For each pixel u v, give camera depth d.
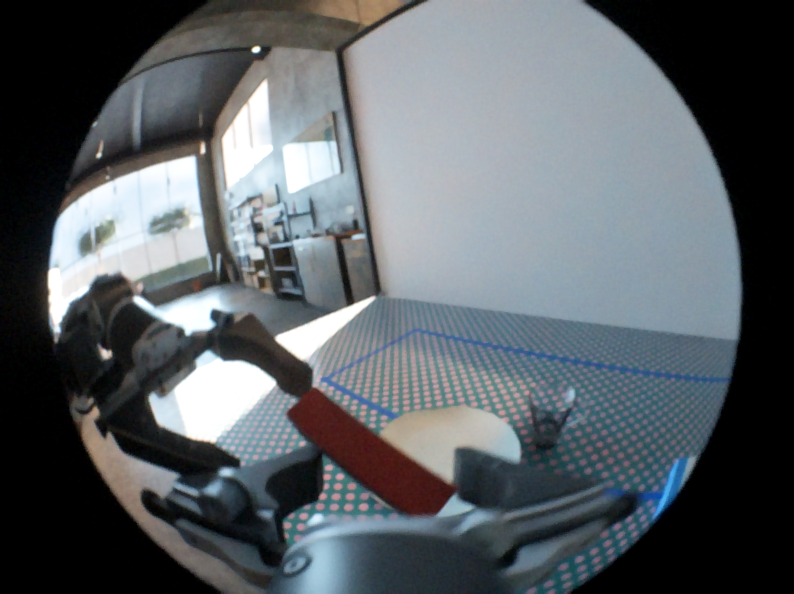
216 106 6.037
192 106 5.364
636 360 0.459
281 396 0.593
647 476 0.214
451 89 0.725
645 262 0.518
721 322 0.351
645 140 0.420
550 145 0.603
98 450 1.077
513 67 0.576
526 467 0.108
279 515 0.074
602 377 0.452
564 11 0.371
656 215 0.465
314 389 0.165
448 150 0.809
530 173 0.667
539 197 0.672
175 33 0.423
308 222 4.426
